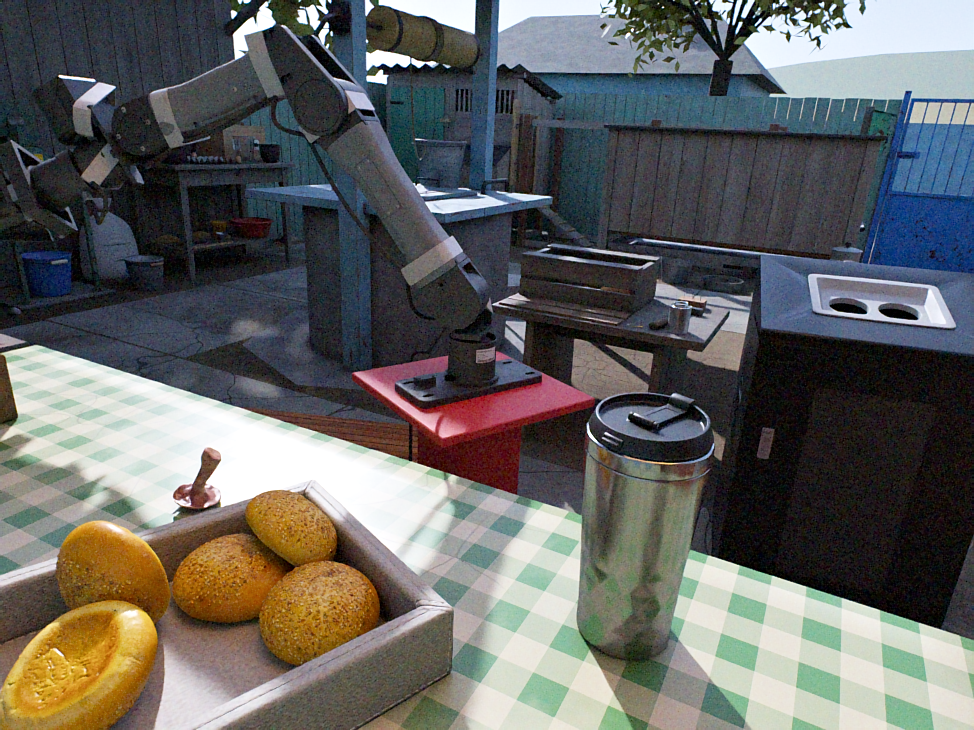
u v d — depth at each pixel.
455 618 0.460
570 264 2.317
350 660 0.355
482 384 0.805
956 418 1.362
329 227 2.920
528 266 2.396
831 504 1.500
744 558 1.606
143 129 0.790
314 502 0.502
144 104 0.780
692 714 0.394
